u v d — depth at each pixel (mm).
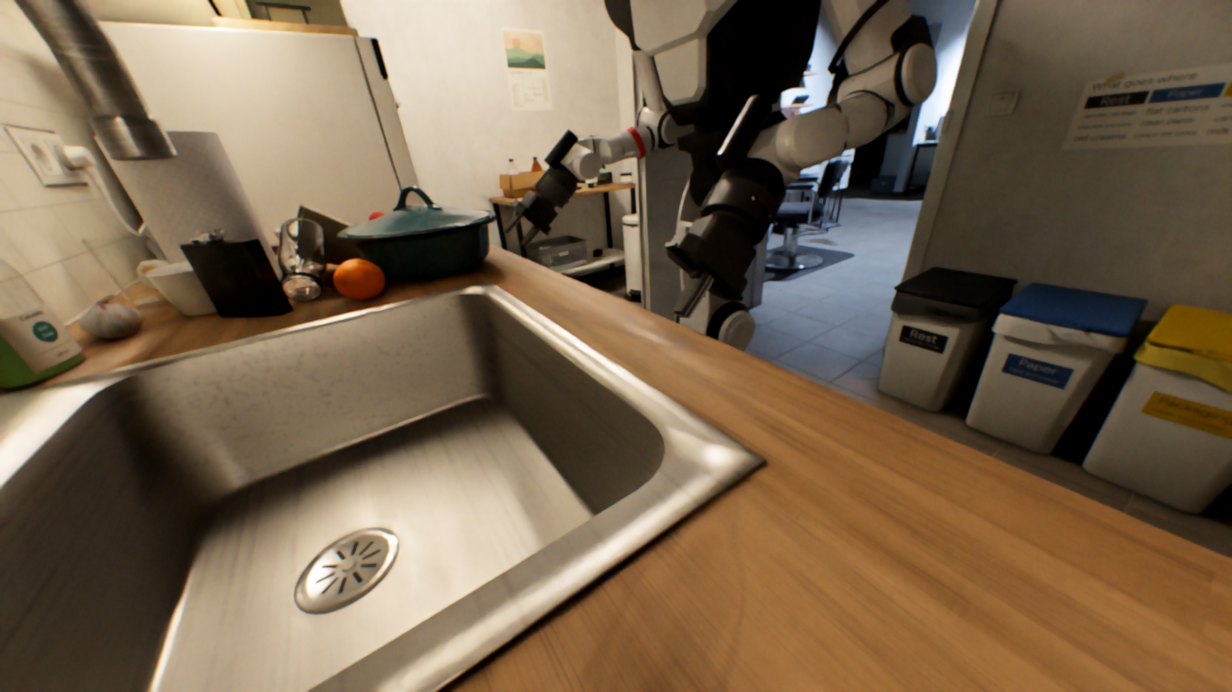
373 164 998
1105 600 149
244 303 512
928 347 1521
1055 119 1345
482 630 154
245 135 856
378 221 593
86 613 268
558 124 2900
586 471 379
